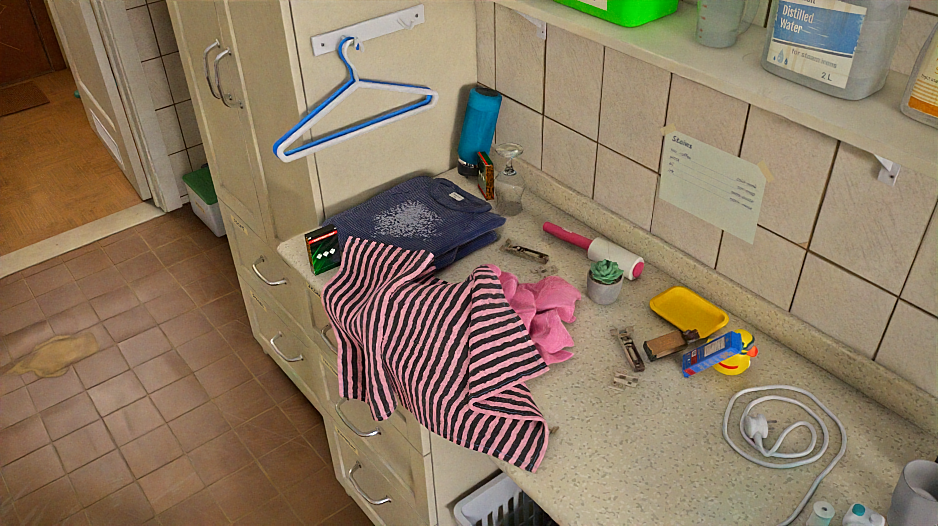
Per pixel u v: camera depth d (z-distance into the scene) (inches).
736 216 53.29
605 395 50.59
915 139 34.81
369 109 64.39
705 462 46.17
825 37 37.15
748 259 54.07
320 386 74.16
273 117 65.80
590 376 51.96
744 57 42.24
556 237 64.38
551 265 61.47
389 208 65.05
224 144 79.60
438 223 62.96
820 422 48.00
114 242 125.56
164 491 87.19
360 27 59.78
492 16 65.24
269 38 59.80
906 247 44.31
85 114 162.29
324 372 72.23
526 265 61.55
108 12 110.80
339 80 61.21
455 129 71.63
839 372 50.81
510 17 63.52
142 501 86.18
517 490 68.76
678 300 57.51
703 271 56.94
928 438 46.98
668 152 55.84
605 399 50.32
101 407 97.41
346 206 67.74
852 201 45.91
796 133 47.05
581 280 59.90
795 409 49.16
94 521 84.25
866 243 46.28
